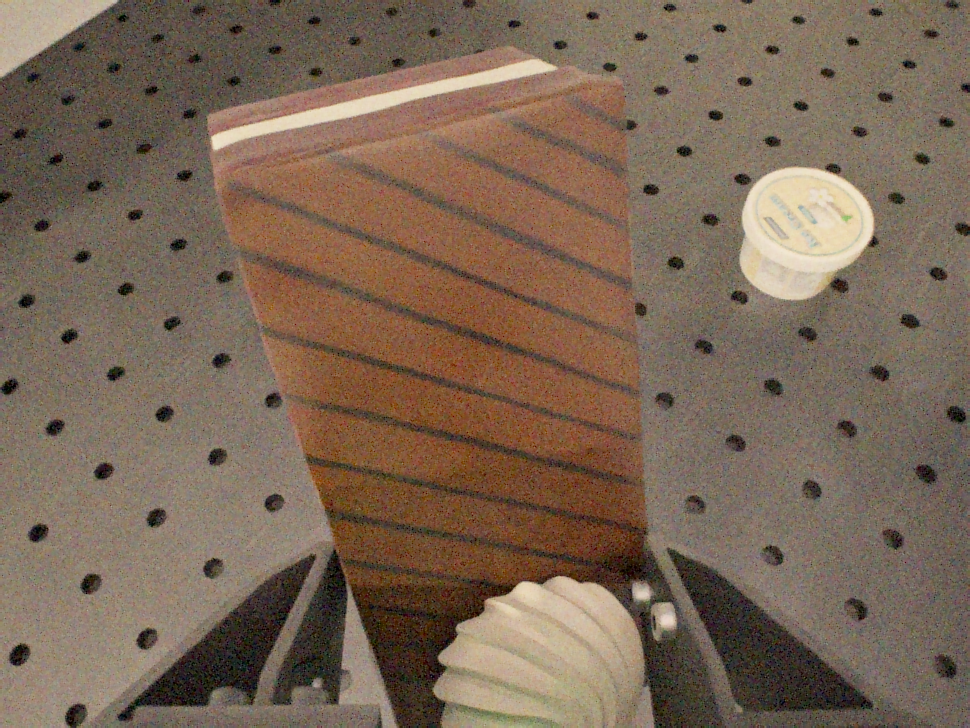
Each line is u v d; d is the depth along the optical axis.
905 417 0.498
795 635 0.111
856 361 0.520
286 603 0.128
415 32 0.711
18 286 0.576
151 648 0.440
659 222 0.587
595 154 0.101
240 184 0.089
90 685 0.431
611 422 0.122
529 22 0.713
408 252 0.099
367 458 0.111
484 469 0.119
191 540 0.472
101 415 0.518
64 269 0.582
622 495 0.131
